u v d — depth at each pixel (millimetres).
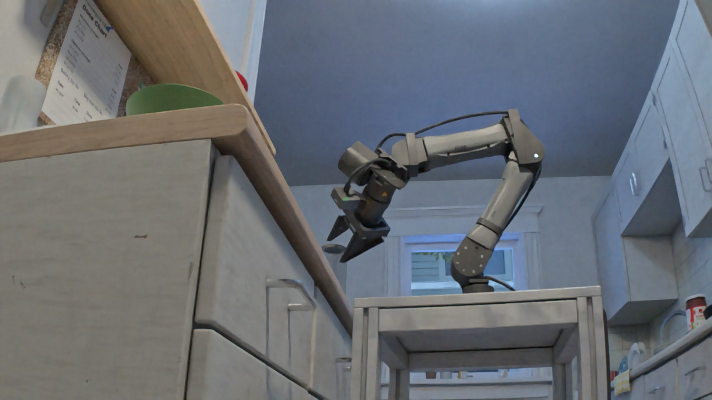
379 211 1165
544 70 2759
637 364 2752
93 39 1030
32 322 508
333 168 3913
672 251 2808
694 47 1690
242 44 1944
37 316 509
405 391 1166
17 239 550
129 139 562
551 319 799
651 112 2303
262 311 612
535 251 3582
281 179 647
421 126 3363
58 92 929
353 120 3359
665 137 2148
